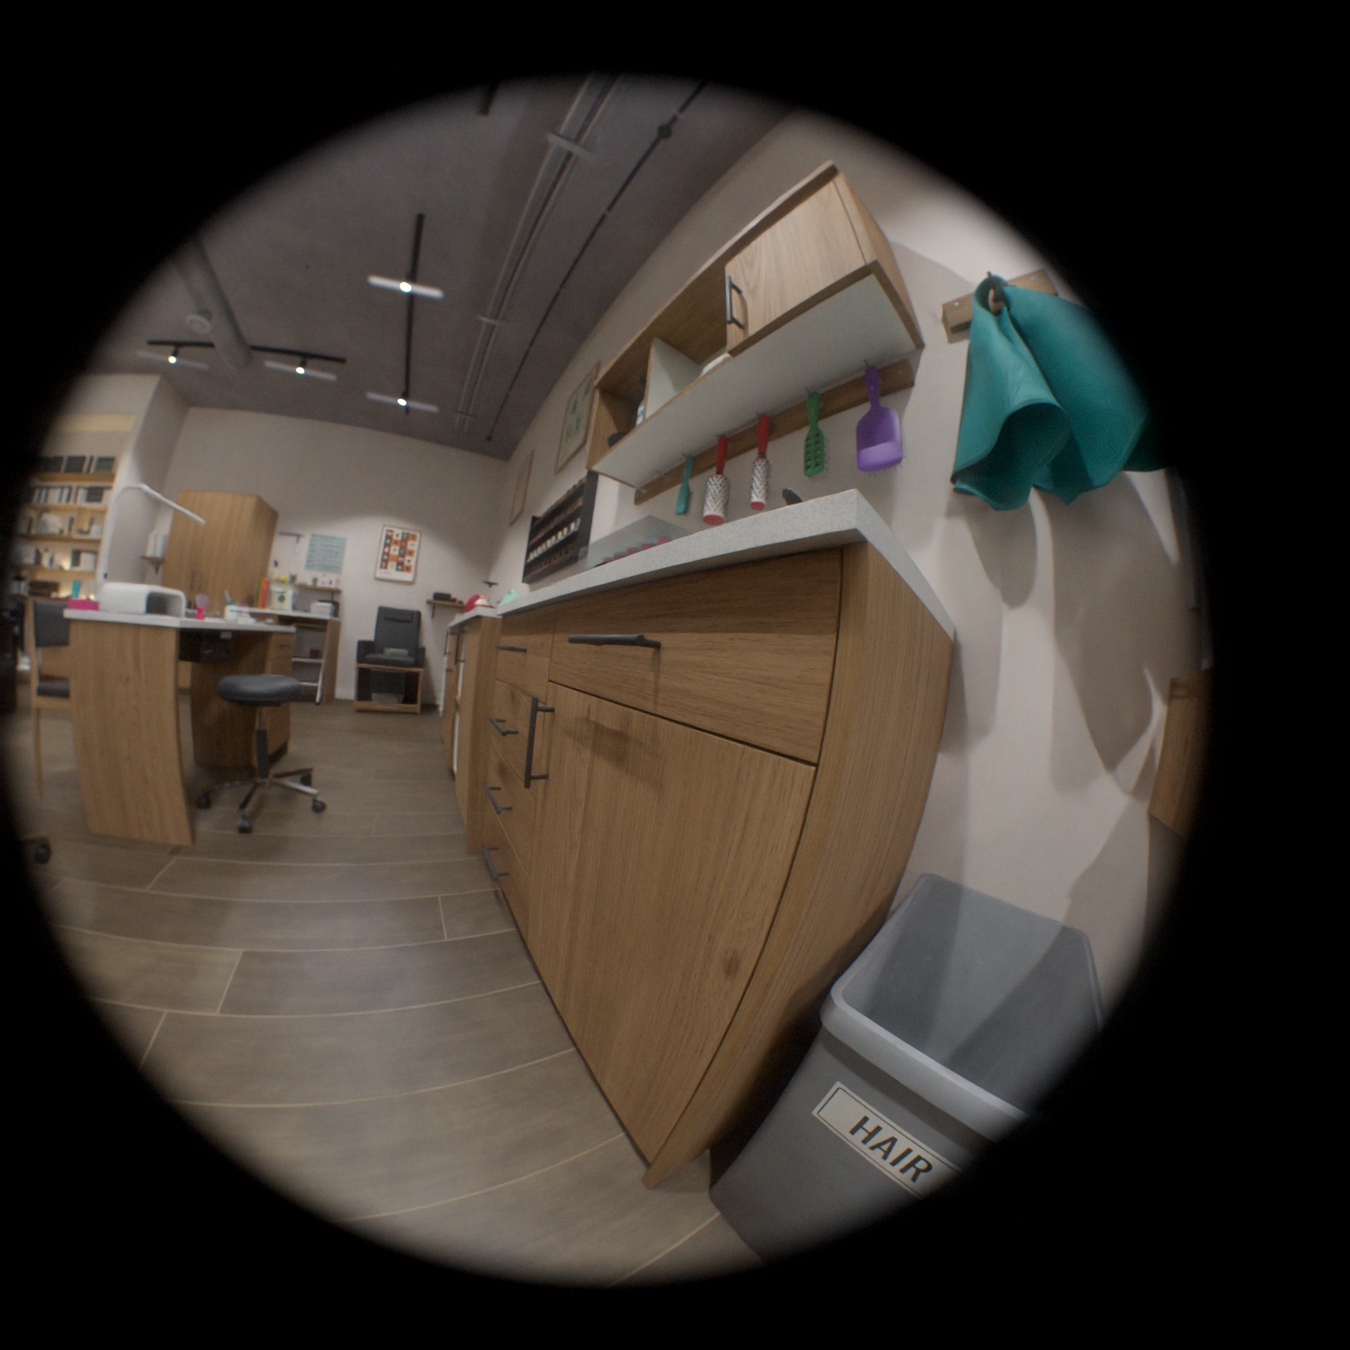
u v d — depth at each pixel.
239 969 0.421
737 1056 0.210
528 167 0.740
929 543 0.425
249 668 1.291
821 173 0.249
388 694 3.136
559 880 0.548
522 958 0.722
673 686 0.344
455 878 0.994
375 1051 0.390
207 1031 0.265
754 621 0.263
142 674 0.592
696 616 0.322
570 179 0.738
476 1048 0.458
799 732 0.222
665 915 0.316
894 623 0.218
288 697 1.072
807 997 0.271
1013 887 0.273
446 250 1.186
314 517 2.967
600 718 0.468
